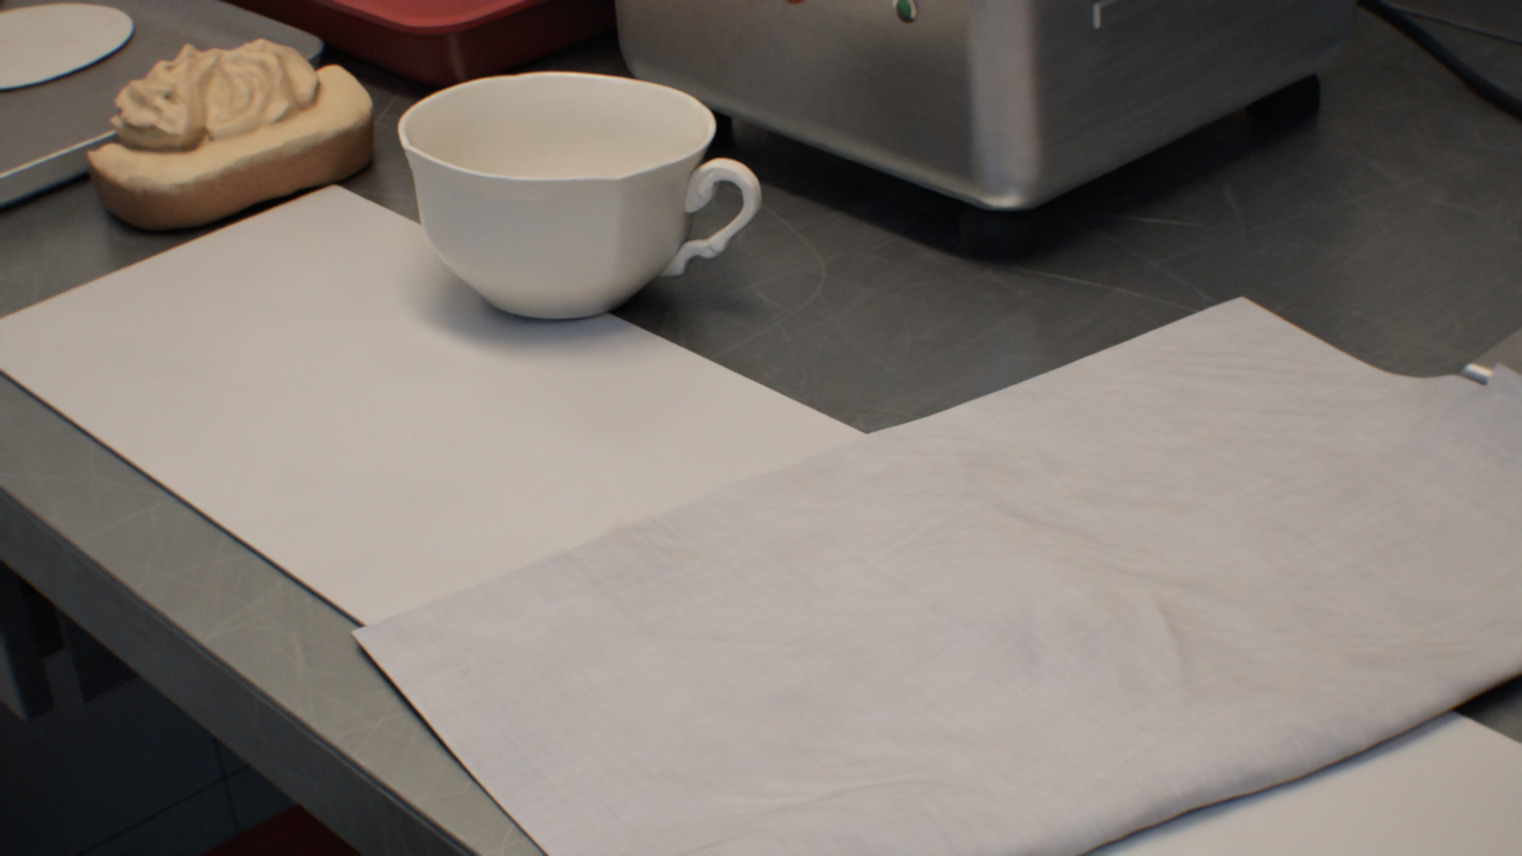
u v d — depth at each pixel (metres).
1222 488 0.768
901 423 0.822
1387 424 0.791
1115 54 0.899
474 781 0.668
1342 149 0.992
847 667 0.693
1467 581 0.711
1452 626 0.688
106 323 0.930
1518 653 0.664
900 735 0.663
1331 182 0.965
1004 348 0.863
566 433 0.828
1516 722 0.654
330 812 0.710
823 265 0.931
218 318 0.926
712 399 0.841
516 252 0.863
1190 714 0.642
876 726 0.668
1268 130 1.014
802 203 0.982
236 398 0.868
